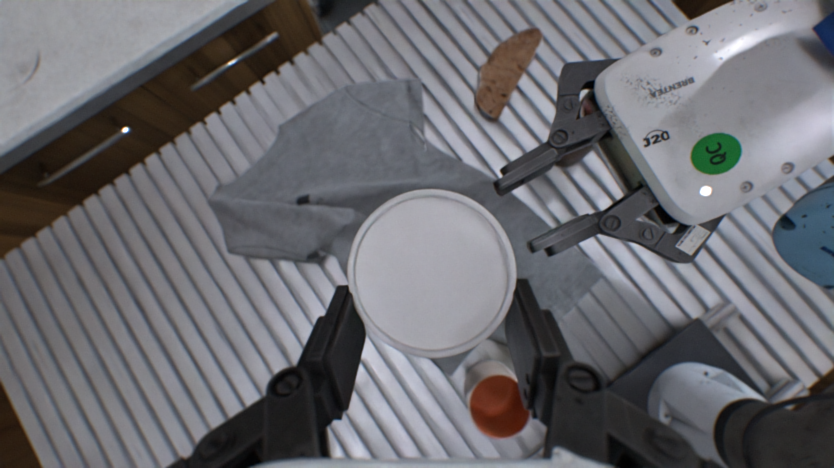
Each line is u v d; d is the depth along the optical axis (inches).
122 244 20.89
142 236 21.06
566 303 19.06
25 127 20.36
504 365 18.23
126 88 21.81
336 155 20.94
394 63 21.74
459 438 18.40
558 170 20.25
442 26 22.16
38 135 21.10
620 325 18.84
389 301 5.03
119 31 20.96
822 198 6.33
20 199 25.32
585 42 21.34
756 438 12.38
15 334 20.38
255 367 19.44
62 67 20.78
